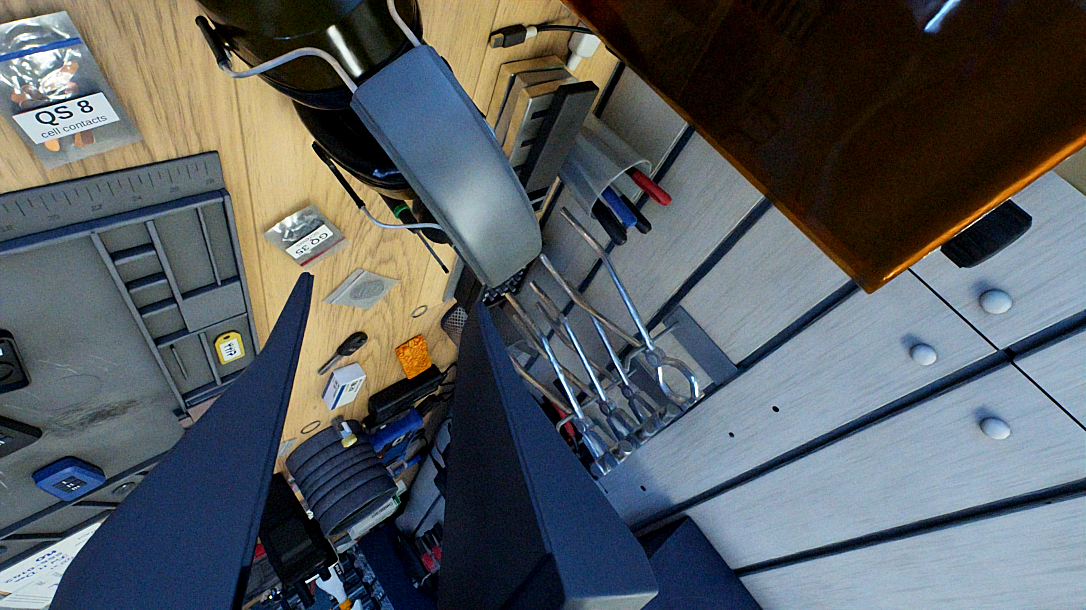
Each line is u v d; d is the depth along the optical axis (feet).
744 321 1.744
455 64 1.297
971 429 1.355
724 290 1.758
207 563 0.238
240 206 1.221
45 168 0.893
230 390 0.309
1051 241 1.108
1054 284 1.130
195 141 1.026
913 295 1.341
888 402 1.490
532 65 1.434
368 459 2.709
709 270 1.776
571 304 2.454
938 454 1.438
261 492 0.273
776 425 1.802
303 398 2.247
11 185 0.881
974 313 1.257
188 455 0.271
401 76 0.569
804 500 1.830
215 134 1.041
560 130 1.477
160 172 1.019
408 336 2.437
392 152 0.583
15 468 1.425
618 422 2.079
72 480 1.547
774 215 1.535
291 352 0.347
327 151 0.953
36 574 1.973
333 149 0.937
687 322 1.919
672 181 1.753
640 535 2.671
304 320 0.375
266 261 1.425
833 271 1.468
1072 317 1.154
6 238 0.933
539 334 1.992
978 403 1.321
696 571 2.186
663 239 1.870
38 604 2.175
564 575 0.303
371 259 1.739
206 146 1.049
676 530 2.261
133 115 0.916
